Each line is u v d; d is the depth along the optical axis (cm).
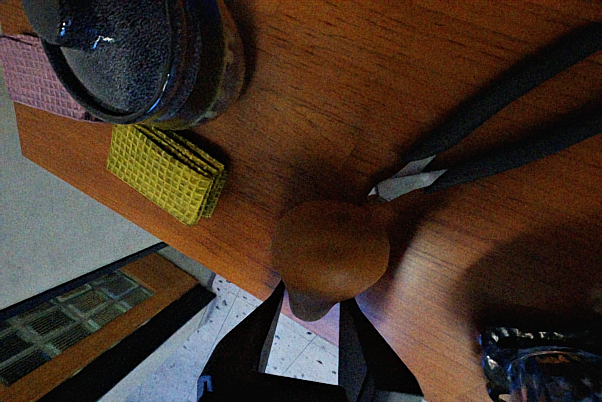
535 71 9.8
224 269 22.4
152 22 8.8
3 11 21.1
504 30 10.4
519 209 12.4
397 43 11.9
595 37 8.9
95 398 98.1
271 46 14.1
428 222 14.3
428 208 14.0
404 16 11.4
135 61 9.4
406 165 13.3
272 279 20.6
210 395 8.9
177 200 18.0
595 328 12.1
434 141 11.9
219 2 10.6
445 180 12.3
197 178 16.5
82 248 52.0
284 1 13.0
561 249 12.4
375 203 15.1
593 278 12.3
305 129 15.0
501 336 14.0
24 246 41.6
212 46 10.3
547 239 12.5
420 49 11.6
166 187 17.8
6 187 35.0
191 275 168.5
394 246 15.6
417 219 14.5
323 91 13.9
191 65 10.1
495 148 11.9
